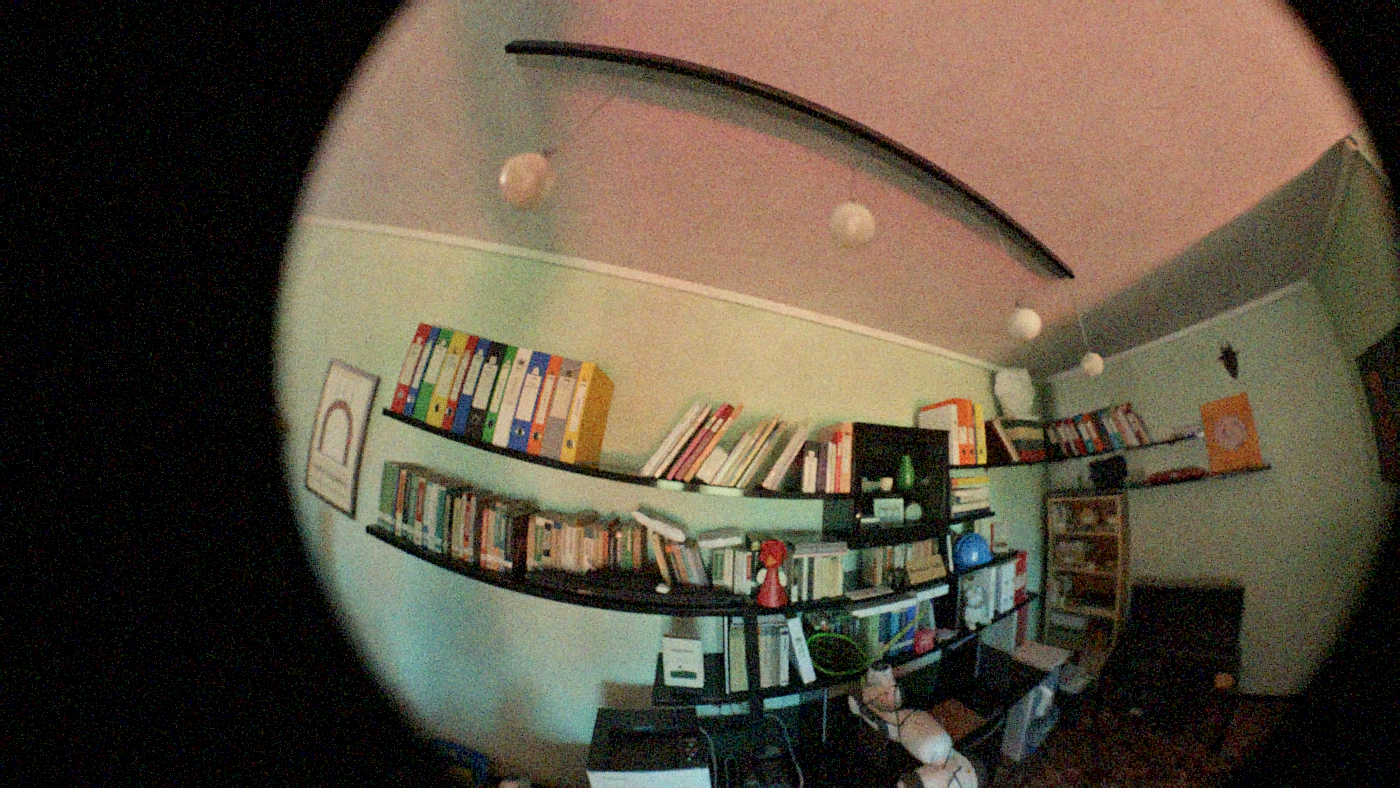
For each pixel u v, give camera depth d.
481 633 0.421
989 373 2.252
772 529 1.203
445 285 0.710
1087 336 1.710
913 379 1.848
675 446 0.903
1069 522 1.879
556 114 0.478
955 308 1.534
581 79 0.416
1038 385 2.610
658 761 0.347
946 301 1.477
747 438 1.024
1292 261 0.561
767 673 0.743
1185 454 1.309
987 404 2.126
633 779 0.258
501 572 0.476
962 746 0.635
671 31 0.378
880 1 0.357
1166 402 1.517
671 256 1.168
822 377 1.563
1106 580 1.522
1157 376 1.612
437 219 0.615
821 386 1.545
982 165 0.737
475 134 0.404
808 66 0.504
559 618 0.644
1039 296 1.350
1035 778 0.531
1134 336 1.637
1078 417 1.991
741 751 0.540
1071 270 1.104
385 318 0.478
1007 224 0.894
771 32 0.420
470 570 0.391
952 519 1.282
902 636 1.021
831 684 0.782
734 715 0.734
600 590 0.611
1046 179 0.733
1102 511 1.765
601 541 0.745
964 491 1.371
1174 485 1.326
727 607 0.774
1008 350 2.014
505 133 0.457
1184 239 0.772
